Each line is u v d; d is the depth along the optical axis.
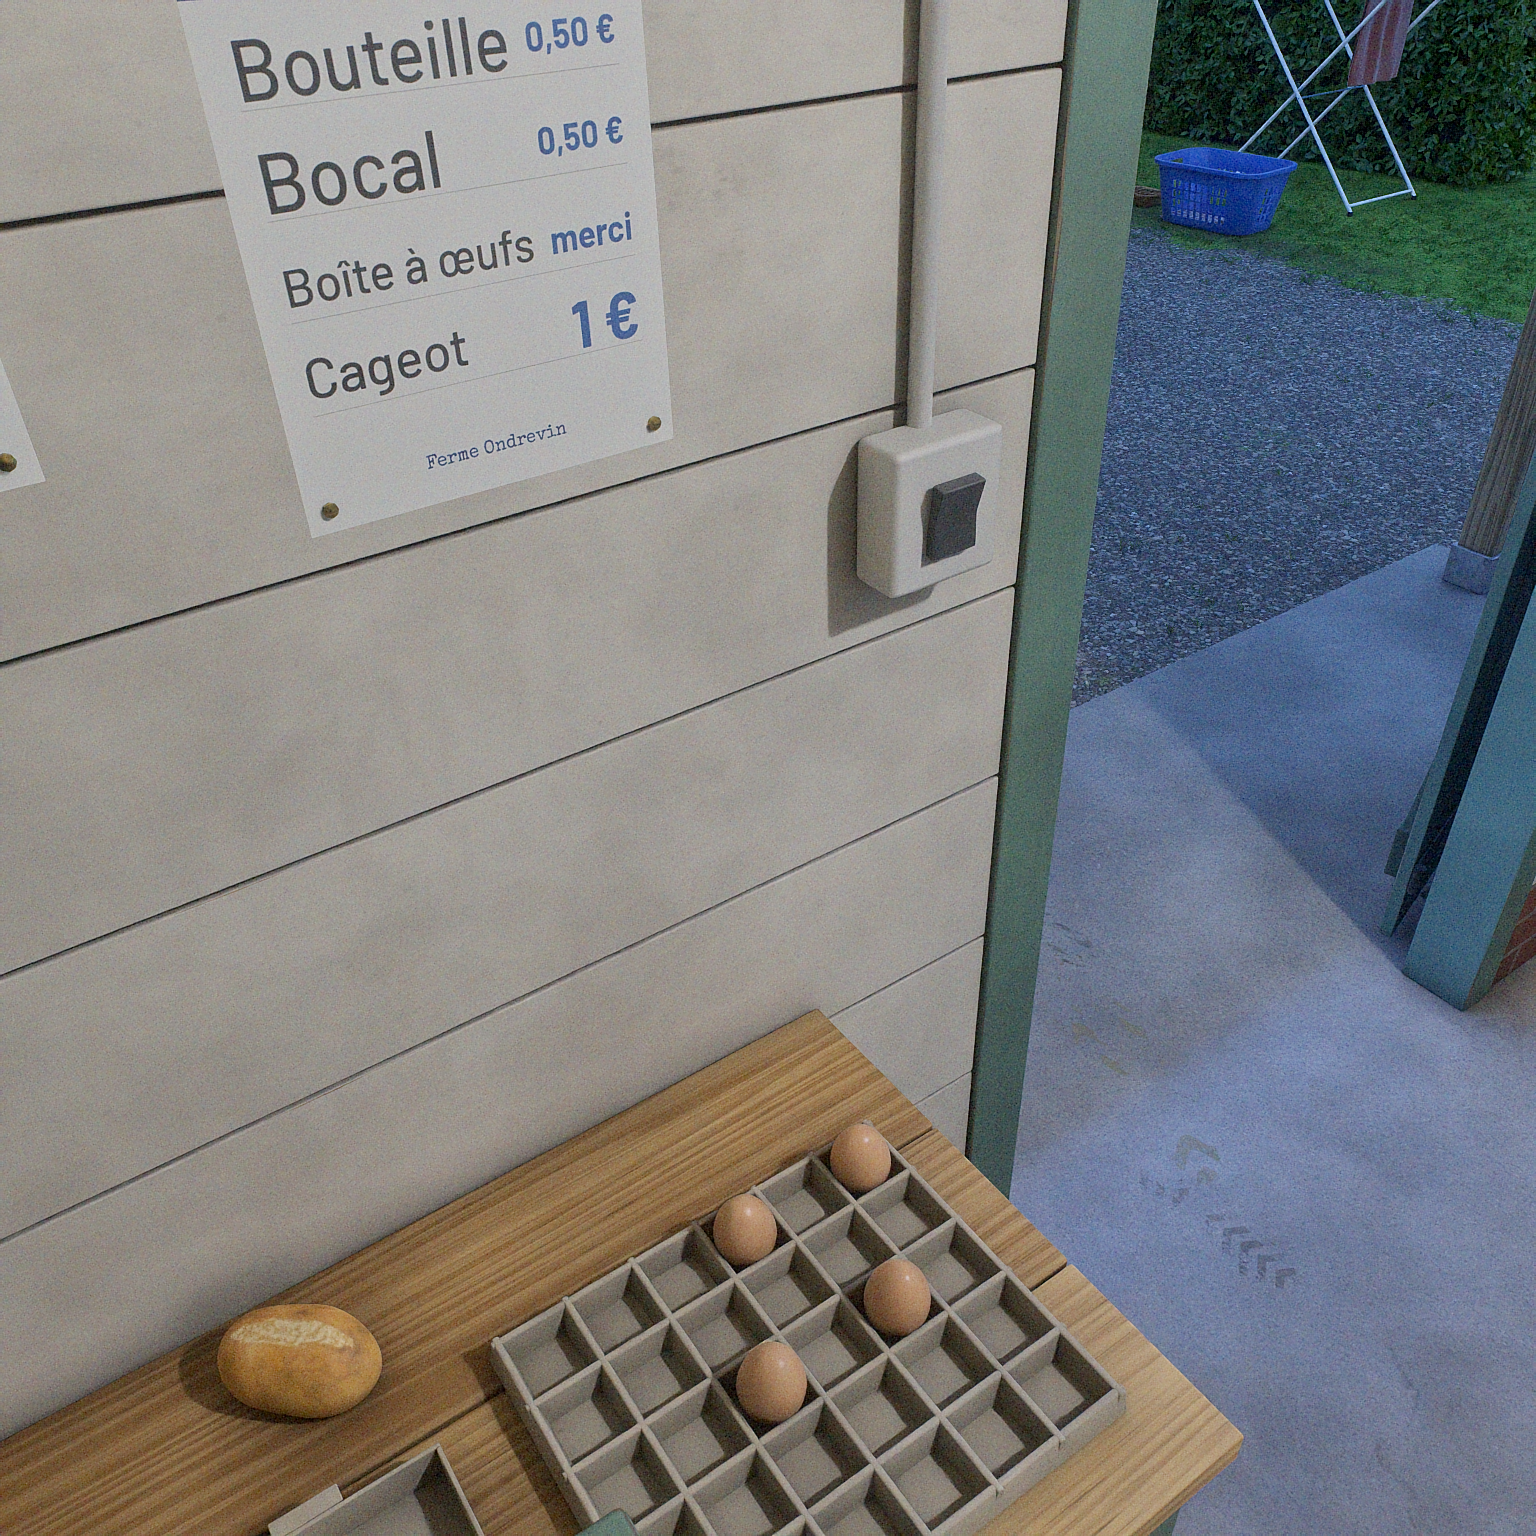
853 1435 0.774
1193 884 2.368
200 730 0.673
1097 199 0.841
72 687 0.626
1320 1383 1.613
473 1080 0.905
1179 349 4.721
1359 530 3.506
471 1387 0.831
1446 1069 2.006
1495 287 5.204
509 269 0.649
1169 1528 0.851
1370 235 5.882
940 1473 0.775
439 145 0.603
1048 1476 0.776
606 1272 0.894
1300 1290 1.715
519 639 0.757
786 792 0.949
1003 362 0.870
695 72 0.658
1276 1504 1.500
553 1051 0.937
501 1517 0.767
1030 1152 1.905
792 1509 0.746
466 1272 0.897
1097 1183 1.858
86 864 0.672
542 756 0.806
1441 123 6.547
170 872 0.701
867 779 0.994
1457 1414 1.577
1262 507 3.639
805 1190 0.938
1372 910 2.298
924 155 0.742
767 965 1.031
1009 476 0.925
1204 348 4.721
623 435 0.730
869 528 0.848
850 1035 1.143
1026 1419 0.790
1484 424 4.072
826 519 0.847
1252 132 7.362
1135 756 2.693
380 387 0.640
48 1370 0.813
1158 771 2.649
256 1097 0.805
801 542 0.844
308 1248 0.891
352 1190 0.889
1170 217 6.148
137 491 0.601
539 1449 0.791
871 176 0.744
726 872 0.953
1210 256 5.684
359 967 0.803
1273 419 4.157
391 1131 0.883
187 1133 0.788
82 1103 0.737
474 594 0.726
